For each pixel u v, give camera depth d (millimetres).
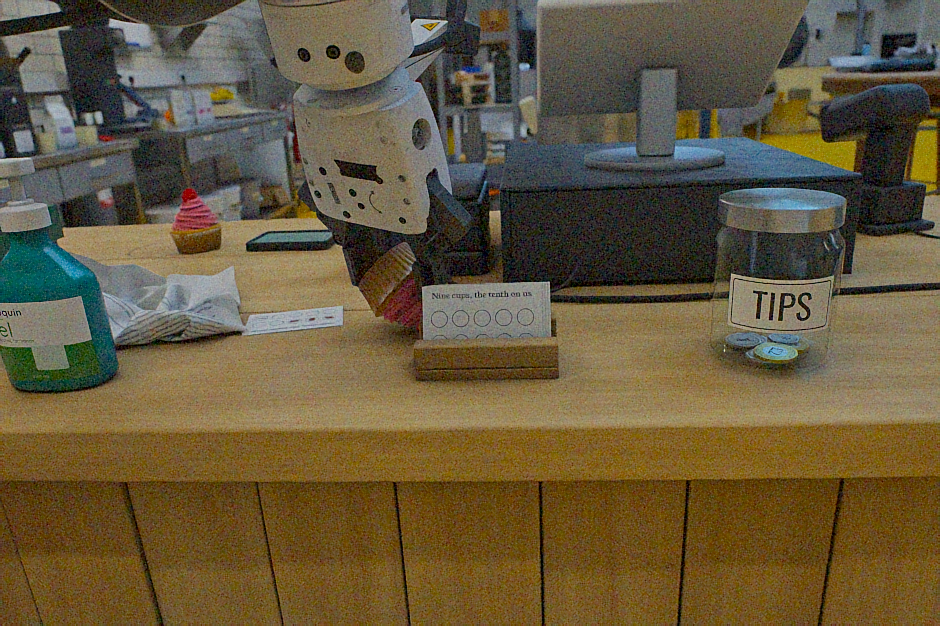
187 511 488
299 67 407
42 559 508
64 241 1013
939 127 4354
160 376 516
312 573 496
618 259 657
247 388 488
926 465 406
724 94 753
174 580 510
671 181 631
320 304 662
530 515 464
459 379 483
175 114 3838
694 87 742
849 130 826
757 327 450
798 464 412
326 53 396
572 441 417
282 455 435
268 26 406
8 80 2428
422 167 461
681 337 537
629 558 475
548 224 651
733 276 453
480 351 475
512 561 478
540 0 634
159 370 527
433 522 471
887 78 3156
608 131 2367
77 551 503
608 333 553
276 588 508
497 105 3812
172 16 337
